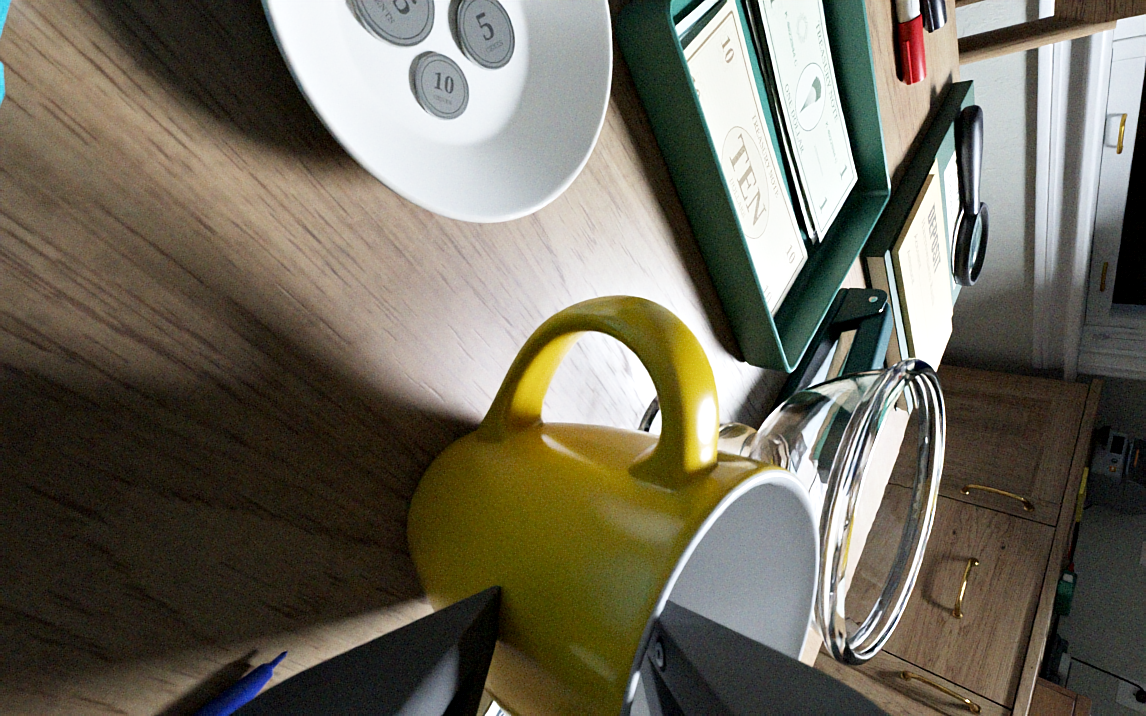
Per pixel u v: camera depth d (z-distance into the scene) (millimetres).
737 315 304
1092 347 1454
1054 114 1083
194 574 147
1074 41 988
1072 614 1525
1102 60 962
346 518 174
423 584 170
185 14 129
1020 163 1202
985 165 1244
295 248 153
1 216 113
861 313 392
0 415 117
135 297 130
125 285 129
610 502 128
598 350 244
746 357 327
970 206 555
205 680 152
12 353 117
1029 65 1060
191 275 137
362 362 170
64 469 126
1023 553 1280
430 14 160
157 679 144
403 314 178
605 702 106
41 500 124
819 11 318
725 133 275
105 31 120
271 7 119
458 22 166
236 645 157
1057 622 1406
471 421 202
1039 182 1192
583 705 110
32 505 123
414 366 183
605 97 192
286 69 145
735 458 139
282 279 152
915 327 492
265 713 69
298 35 127
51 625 128
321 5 138
